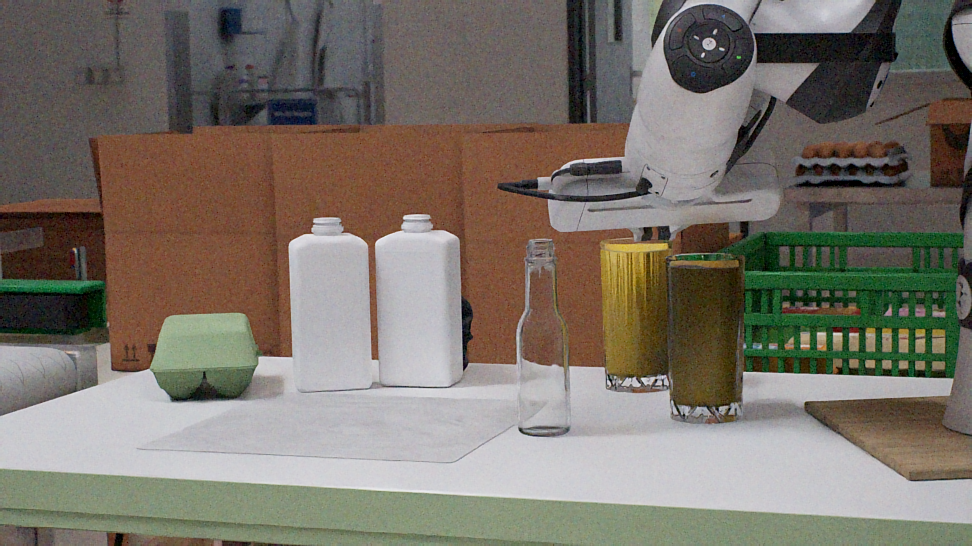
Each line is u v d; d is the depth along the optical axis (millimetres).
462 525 1469
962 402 1605
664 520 1413
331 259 1915
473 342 2867
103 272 6639
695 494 1443
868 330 2924
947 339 2548
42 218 6684
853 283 2579
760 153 1679
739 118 1529
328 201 2985
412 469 1556
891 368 2582
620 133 2747
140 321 3177
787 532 1383
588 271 2794
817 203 5556
